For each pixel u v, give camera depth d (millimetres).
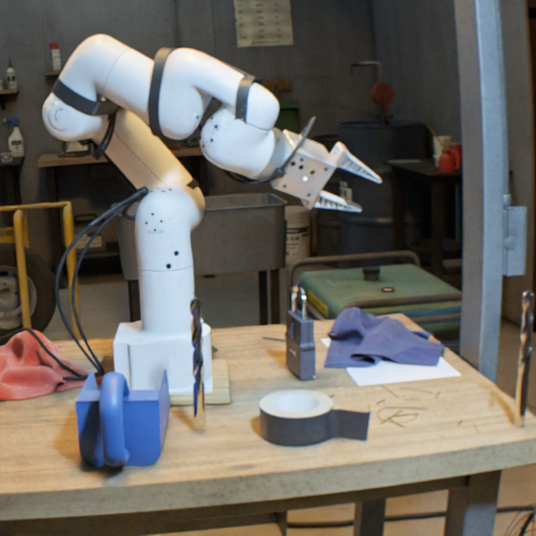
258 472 965
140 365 1220
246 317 4707
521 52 3643
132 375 1227
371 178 1212
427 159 4641
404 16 5154
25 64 5996
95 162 5538
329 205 1244
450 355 1267
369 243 4960
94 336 4625
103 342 1530
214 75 1104
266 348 1407
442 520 2337
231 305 4982
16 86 5939
